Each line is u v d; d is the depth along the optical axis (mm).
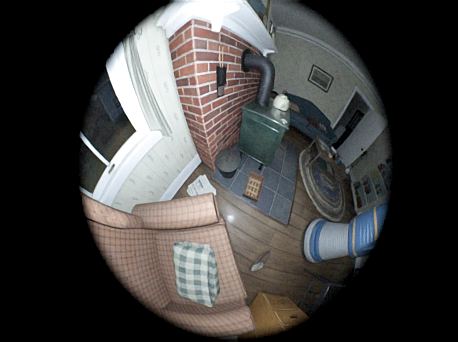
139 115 292
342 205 837
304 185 1115
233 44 327
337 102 995
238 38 306
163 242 309
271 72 502
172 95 451
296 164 1328
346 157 1238
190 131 787
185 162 946
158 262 238
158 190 668
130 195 352
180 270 189
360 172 869
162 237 325
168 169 732
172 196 889
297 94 1719
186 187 993
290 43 790
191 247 291
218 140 904
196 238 377
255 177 1130
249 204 950
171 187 839
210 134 720
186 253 253
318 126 1517
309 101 1520
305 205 938
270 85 601
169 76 338
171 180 820
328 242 356
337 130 1882
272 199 990
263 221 849
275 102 765
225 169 875
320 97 1306
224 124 854
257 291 370
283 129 627
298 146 1626
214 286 192
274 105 799
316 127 1411
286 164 1308
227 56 377
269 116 634
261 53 637
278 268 521
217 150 967
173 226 301
